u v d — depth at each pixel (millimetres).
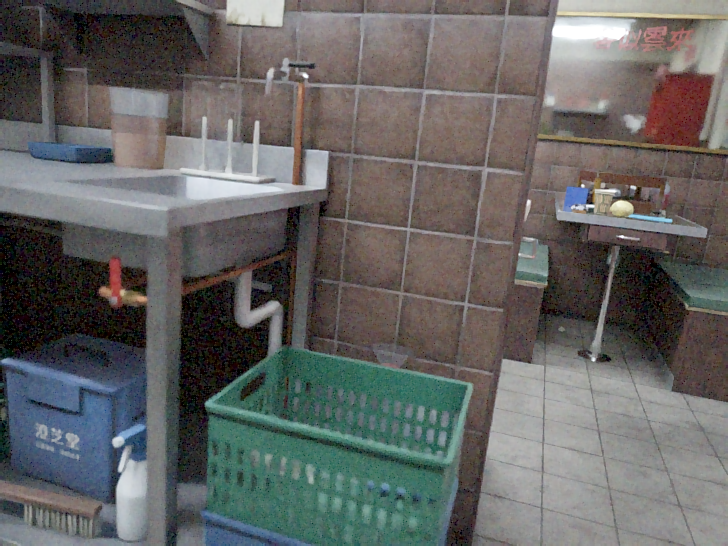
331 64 1290
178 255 837
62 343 1316
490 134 1211
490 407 1320
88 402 1138
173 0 1221
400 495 954
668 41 3134
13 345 1791
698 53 3099
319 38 1288
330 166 1338
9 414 1222
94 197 815
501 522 1530
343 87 1292
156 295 832
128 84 1472
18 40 1418
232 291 1490
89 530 1073
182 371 1593
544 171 3481
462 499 1392
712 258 3278
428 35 1212
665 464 1911
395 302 1350
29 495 1076
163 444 882
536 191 3517
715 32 3056
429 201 1278
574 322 3510
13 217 1686
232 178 1289
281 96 1343
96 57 1487
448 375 1343
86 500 1078
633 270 3426
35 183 913
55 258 1664
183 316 1556
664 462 1923
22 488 1094
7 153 1491
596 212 2645
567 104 3357
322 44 1288
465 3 1175
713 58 3082
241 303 1212
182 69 1414
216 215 896
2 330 1754
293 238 1404
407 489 775
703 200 3237
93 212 816
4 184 866
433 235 1290
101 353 1208
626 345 3152
